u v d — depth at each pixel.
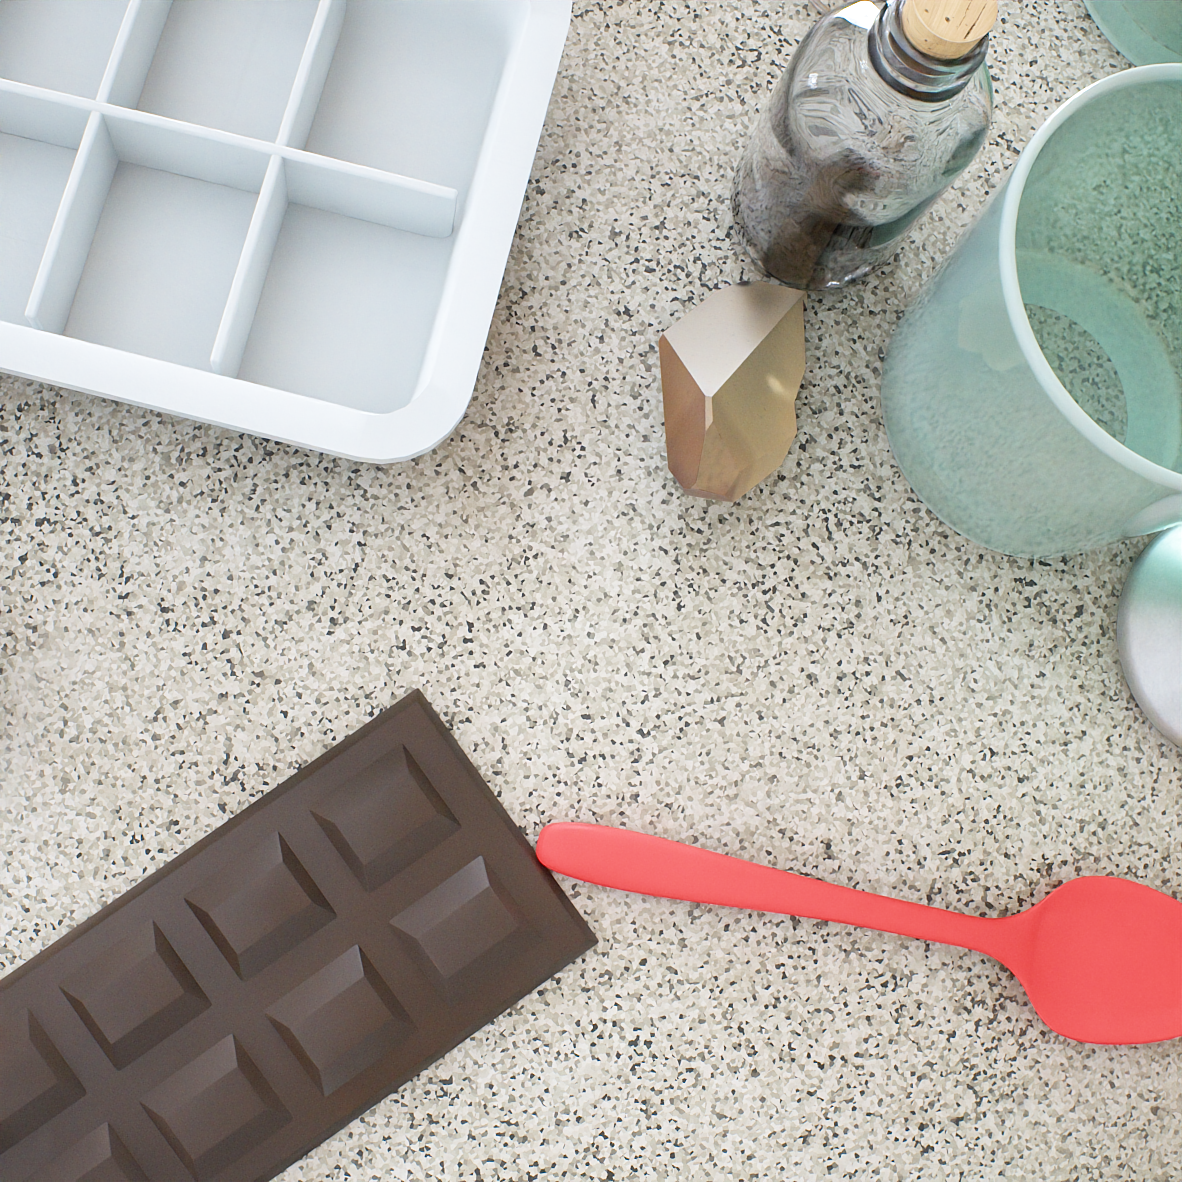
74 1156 0.321
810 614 0.362
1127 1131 0.353
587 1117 0.340
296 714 0.346
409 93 0.367
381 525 0.354
